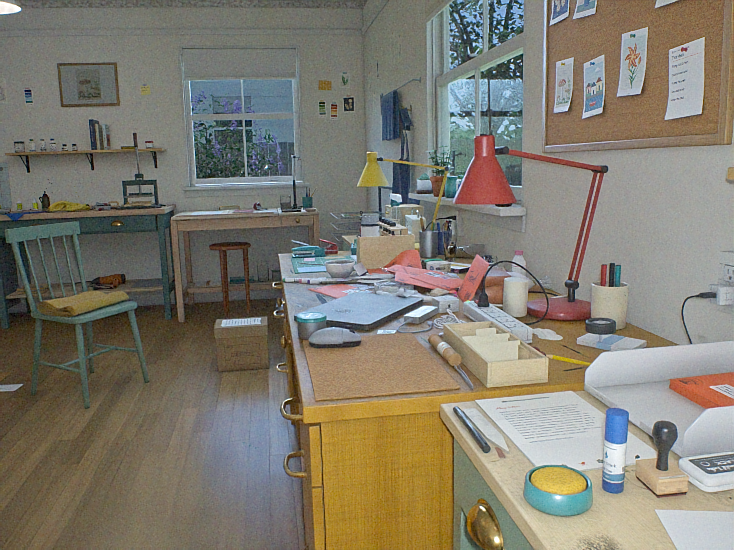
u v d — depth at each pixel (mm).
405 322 1467
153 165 5058
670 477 687
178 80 4976
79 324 2934
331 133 5249
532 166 2027
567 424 891
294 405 2425
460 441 886
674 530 626
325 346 1294
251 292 5362
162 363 3643
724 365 1055
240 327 3435
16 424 2781
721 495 689
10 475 2302
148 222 4574
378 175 2730
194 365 3595
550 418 914
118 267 5151
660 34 1312
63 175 4956
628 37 1428
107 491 2181
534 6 1938
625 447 695
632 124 1437
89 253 5093
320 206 5340
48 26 4747
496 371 1052
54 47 4781
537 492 671
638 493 702
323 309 1598
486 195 1357
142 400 3056
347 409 1003
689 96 1232
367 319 1483
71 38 4790
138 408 2953
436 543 1096
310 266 2376
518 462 787
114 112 4938
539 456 796
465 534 978
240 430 2682
